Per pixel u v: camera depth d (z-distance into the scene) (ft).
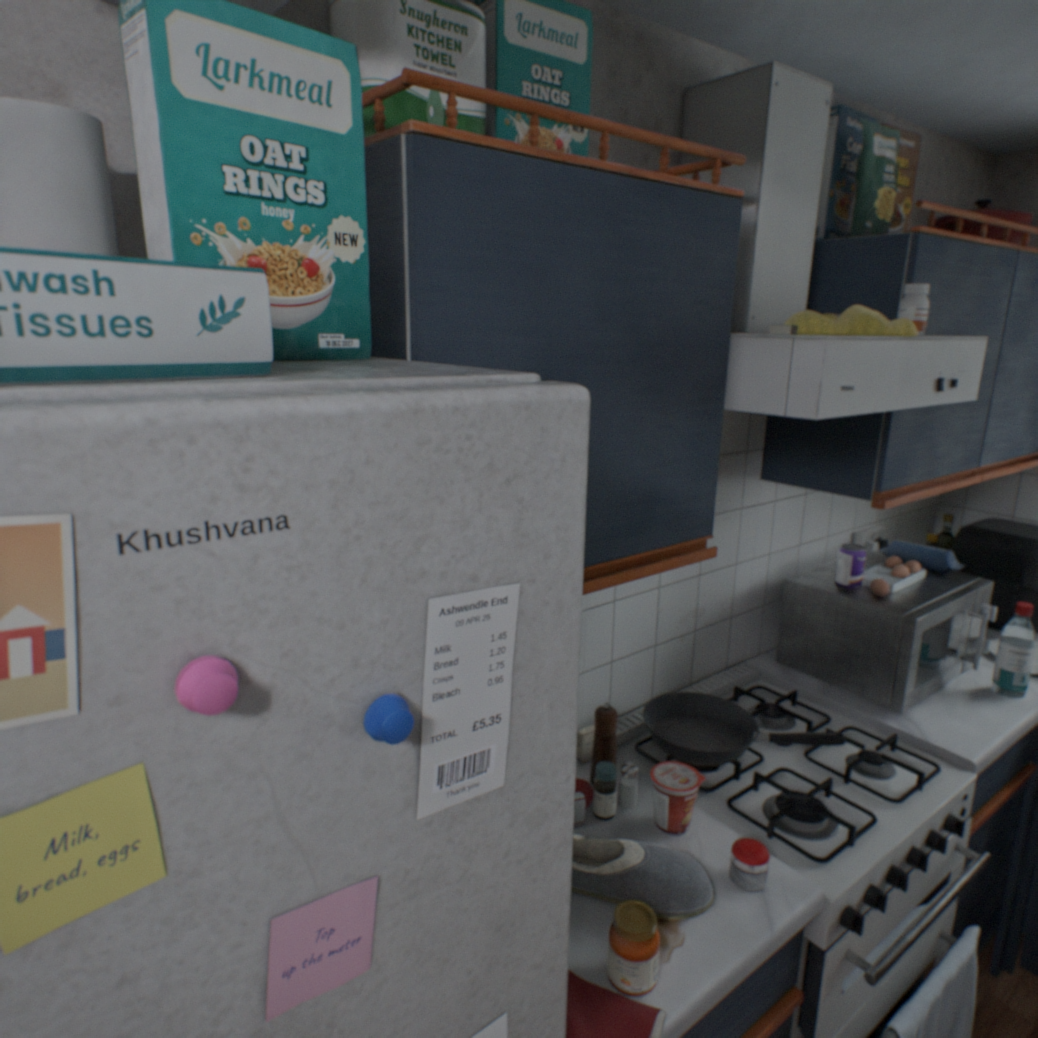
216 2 1.982
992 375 6.350
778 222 4.653
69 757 1.245
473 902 1.941
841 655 6.145
